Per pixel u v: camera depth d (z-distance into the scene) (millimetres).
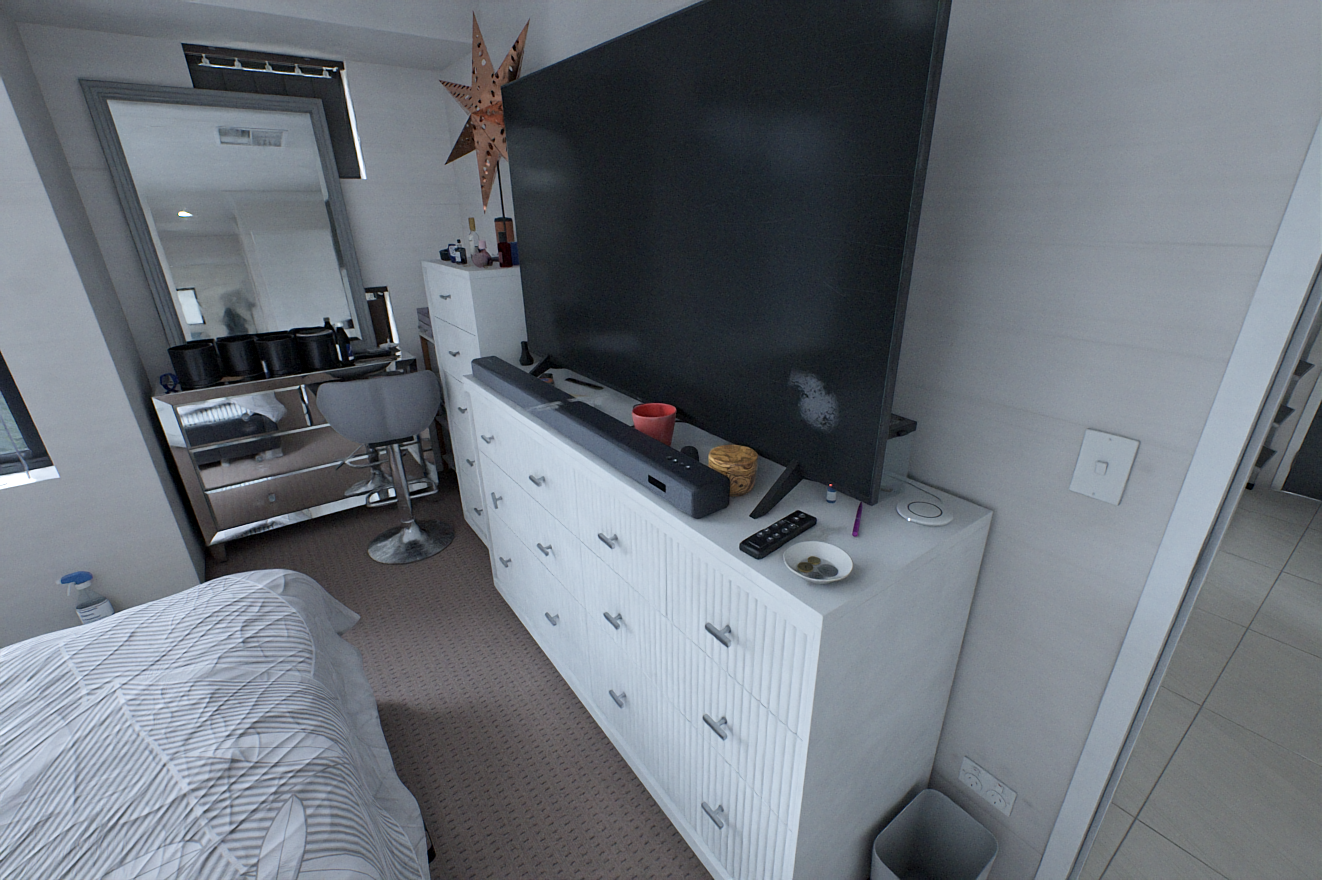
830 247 932
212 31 2203
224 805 925
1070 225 909
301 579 1568
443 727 1788
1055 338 964
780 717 984
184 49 2358
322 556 2671
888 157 818
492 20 2311
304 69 2689
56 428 2003
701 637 1135
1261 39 706
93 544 2159
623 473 1262
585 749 1711
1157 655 948
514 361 2131
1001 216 986
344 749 1103
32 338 1903
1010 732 1205
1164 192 811
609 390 1828
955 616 1146
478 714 1833
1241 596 2343
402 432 2423
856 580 897
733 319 1158
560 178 1584
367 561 2630
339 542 2782
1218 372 810
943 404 1152
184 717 1090
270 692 1159
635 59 1211
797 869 1052
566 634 1800
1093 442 947
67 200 2061
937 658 1157
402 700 1887
